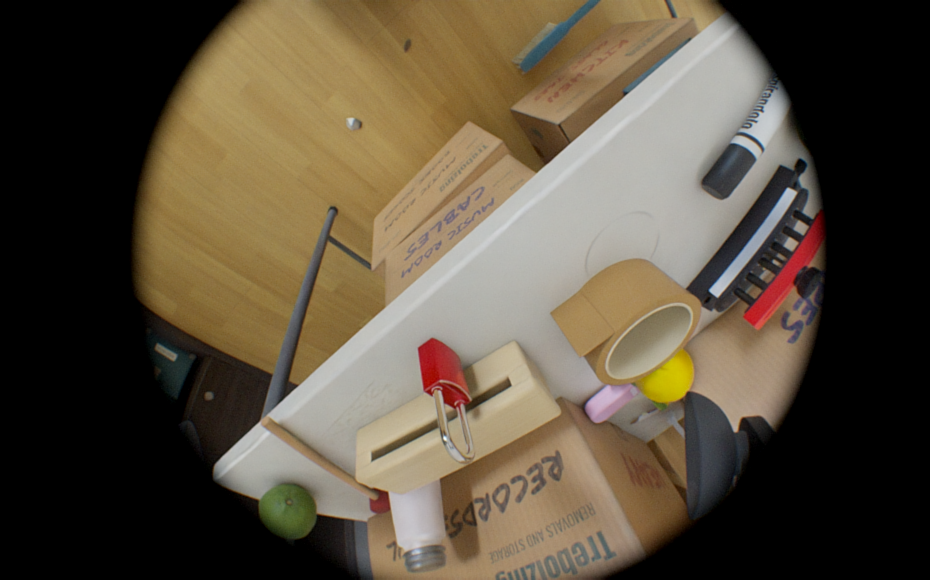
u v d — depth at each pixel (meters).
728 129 0.198
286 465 0.268
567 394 0.325
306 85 0.698
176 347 0.904
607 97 0.613
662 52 0.588
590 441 0.284
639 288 0.209
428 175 0.806
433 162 0.843
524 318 0.241
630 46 0.649
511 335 0.247
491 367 0.239
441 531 0.246
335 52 0.679
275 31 0.615
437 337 0.226
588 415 0.330
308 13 0.617
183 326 0.923
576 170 0.184
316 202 0.853
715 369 0.304
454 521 0.306
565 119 0.617
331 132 0.771
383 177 0.870
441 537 0.245
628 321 0.199
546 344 0.266
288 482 0.286
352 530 0.916
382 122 0.793
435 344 0.220
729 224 0.253
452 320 0.221
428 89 0.781
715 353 0.314
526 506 0.272
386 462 0.222
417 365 0.236
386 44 0.700
